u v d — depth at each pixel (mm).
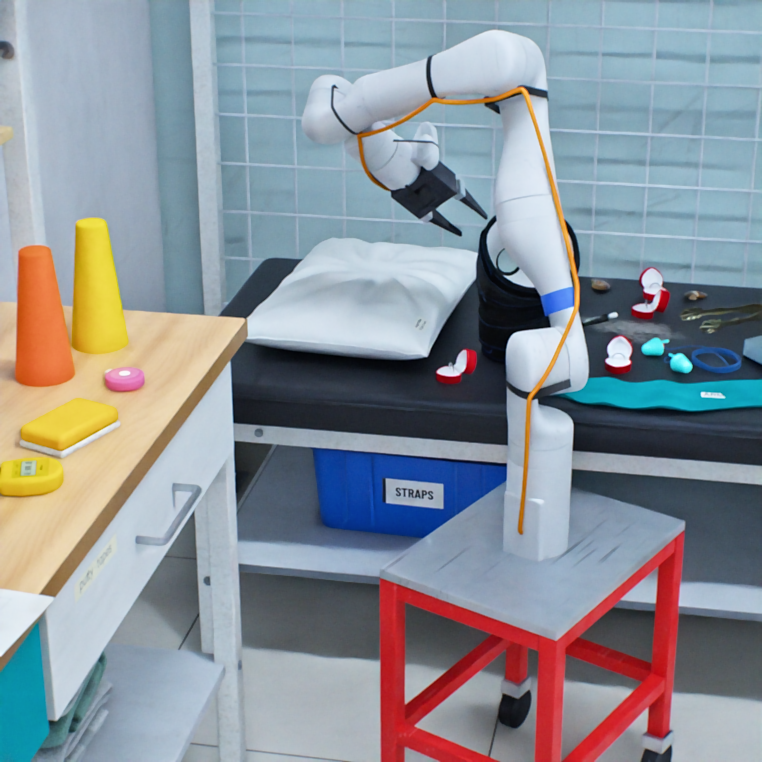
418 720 2517
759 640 3067
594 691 2914
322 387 2729
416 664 2993
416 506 2944
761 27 3138
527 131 2353
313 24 3297
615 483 3177
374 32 3281
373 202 3415
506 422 2663
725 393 2692
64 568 1713
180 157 3457
